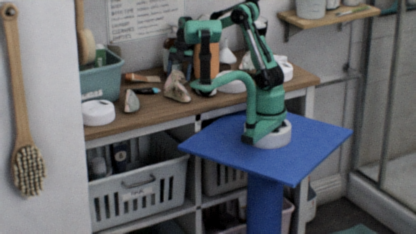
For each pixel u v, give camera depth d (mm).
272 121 2169
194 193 2458
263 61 2147
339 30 2982
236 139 2256
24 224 1638
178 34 2408
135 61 2559
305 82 2488
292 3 2815
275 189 2285
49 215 1663
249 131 2079
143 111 2270
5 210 1601
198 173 2424
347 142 3250
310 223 3169
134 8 2476
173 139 2477
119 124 2187
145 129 2251
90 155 2552
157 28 2551
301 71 2569
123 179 2283
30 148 1540
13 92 1477
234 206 2987
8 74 1488
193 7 2596
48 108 1562
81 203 1694
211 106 2322
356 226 3132
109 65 2252
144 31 2529
